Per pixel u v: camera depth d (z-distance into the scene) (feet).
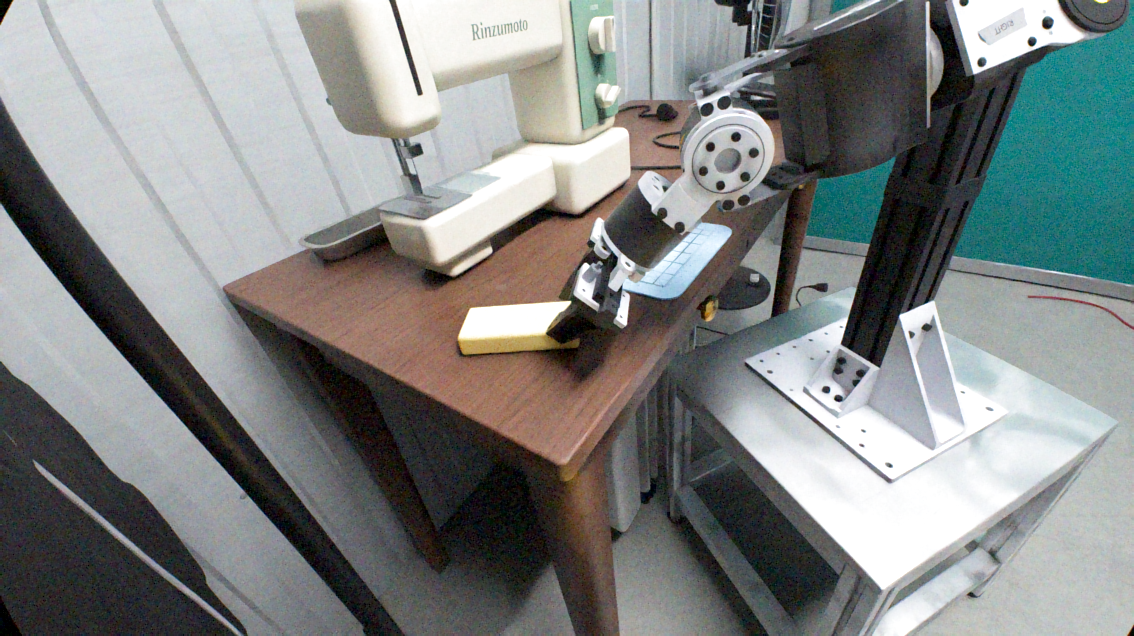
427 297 1.656
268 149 1.968
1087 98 4.230
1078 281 4.971
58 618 0.477
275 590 2.520
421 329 1.488
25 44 1.351
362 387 2.321
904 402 1.972
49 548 0.604
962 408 1.949
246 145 1.902
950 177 1.536
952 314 4.960
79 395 1.673
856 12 0.896
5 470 0.664
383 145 2.392
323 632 2.863
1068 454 1.877
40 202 0.783
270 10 1.859
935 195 1.591
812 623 2.802
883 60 0.873
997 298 5.096
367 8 1.185
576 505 1.283
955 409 1.965
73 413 1.671
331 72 1.345
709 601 2.953
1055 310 4.833
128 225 1.685
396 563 3.265
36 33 1.367
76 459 1.330
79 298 0.869
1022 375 2.240
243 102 1.859
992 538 2.554
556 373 1.234
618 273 1.063
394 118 1.325
